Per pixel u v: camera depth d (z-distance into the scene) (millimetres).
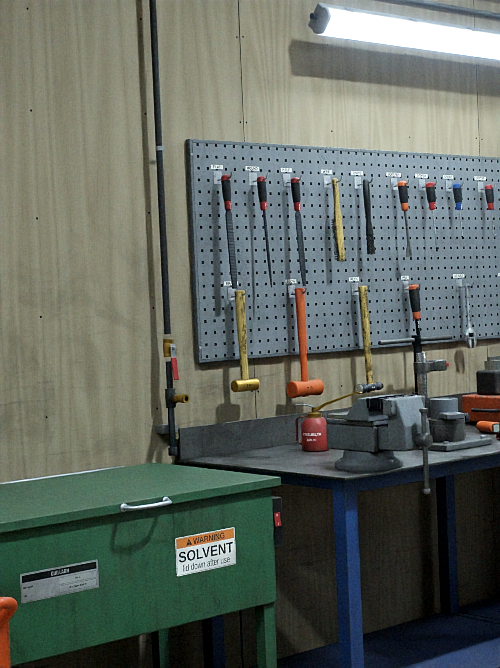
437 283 4897
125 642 3983
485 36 4863
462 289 4991
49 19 3820
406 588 4806
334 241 4547
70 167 3865
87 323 3901
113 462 3959
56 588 3103
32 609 3060
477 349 5078
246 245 4284
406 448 3552
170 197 4106
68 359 3857
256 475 3606
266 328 4339
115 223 3969
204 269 4168
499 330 5135
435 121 4926
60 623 3110
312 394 4391
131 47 4012
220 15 4244
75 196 3876
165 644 3946
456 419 4083
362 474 3576
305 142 4487
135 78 4021
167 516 3320
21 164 3756
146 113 4047
